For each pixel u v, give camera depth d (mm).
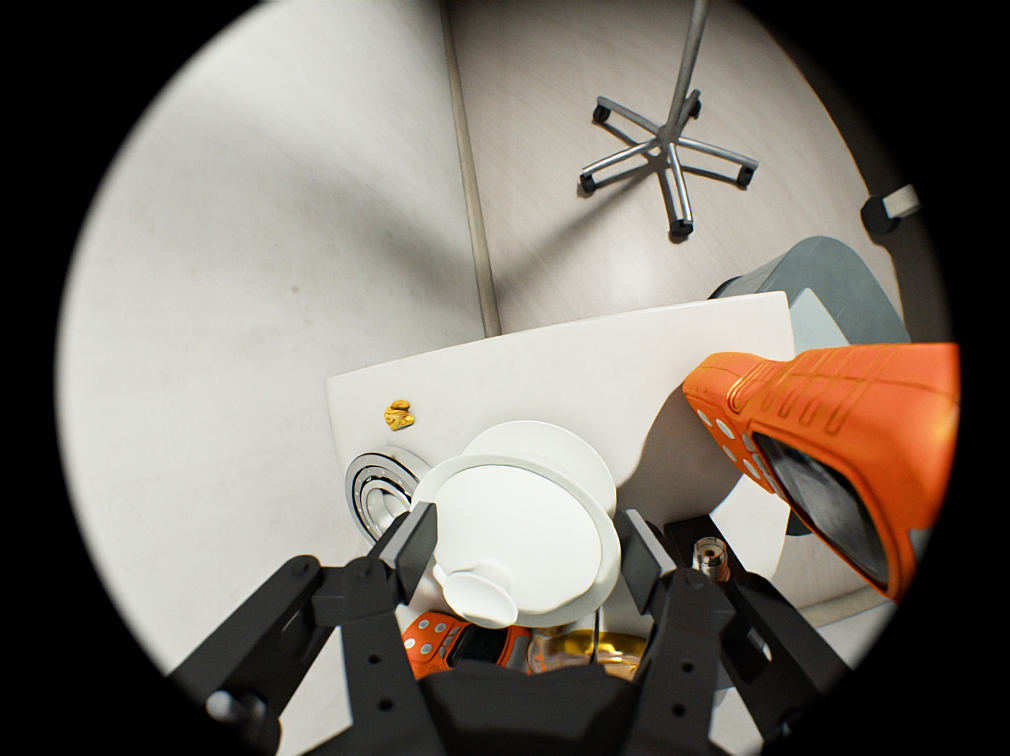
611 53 515
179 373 104
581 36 531
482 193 727
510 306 730
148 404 83
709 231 528
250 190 144
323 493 203
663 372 129
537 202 674
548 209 667
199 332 118
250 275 156
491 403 164
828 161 339
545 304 697
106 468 53
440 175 514
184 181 89
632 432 137
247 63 96
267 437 163
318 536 185
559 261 673
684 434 127
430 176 468
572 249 658
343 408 214
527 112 647
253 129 130
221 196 121
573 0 496
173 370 100
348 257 265
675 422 129
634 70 506
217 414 127
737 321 113
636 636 141
